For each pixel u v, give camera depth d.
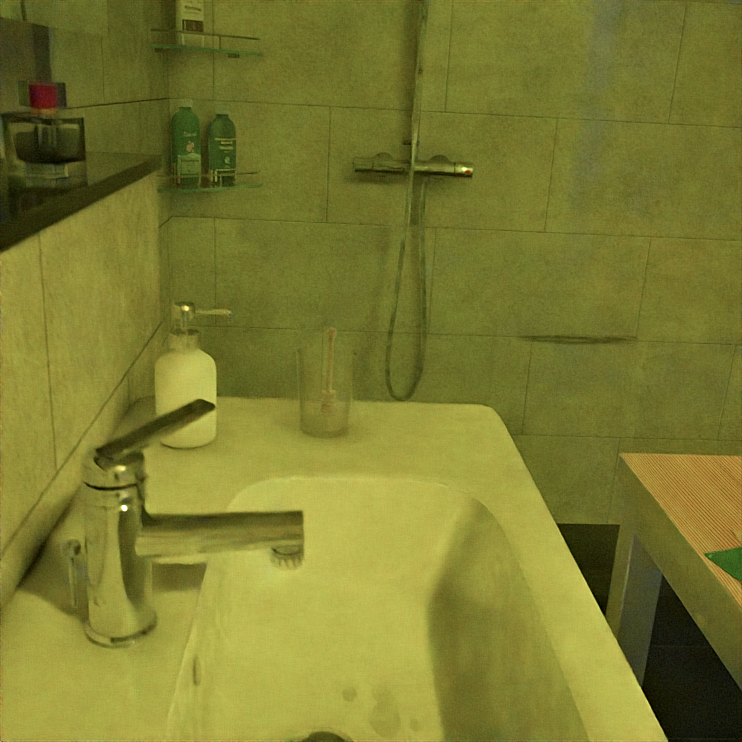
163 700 0.574
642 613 0.993
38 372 0.733
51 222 0.730
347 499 0.918
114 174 0.950
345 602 0.904
